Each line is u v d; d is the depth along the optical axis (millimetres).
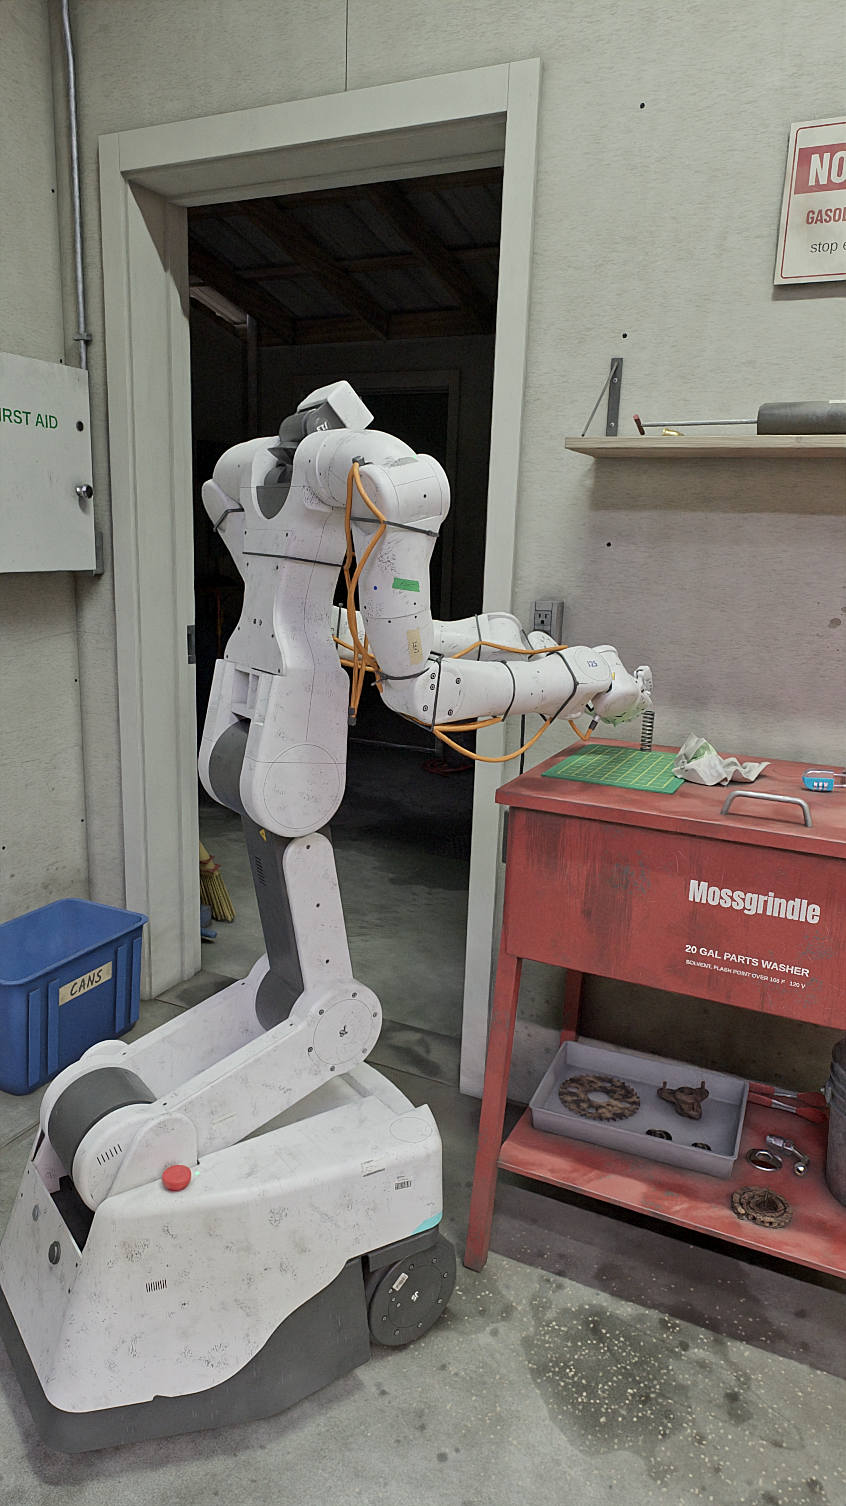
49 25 2252
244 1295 1366
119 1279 1325
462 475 5388
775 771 1751
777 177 1682
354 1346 1463
